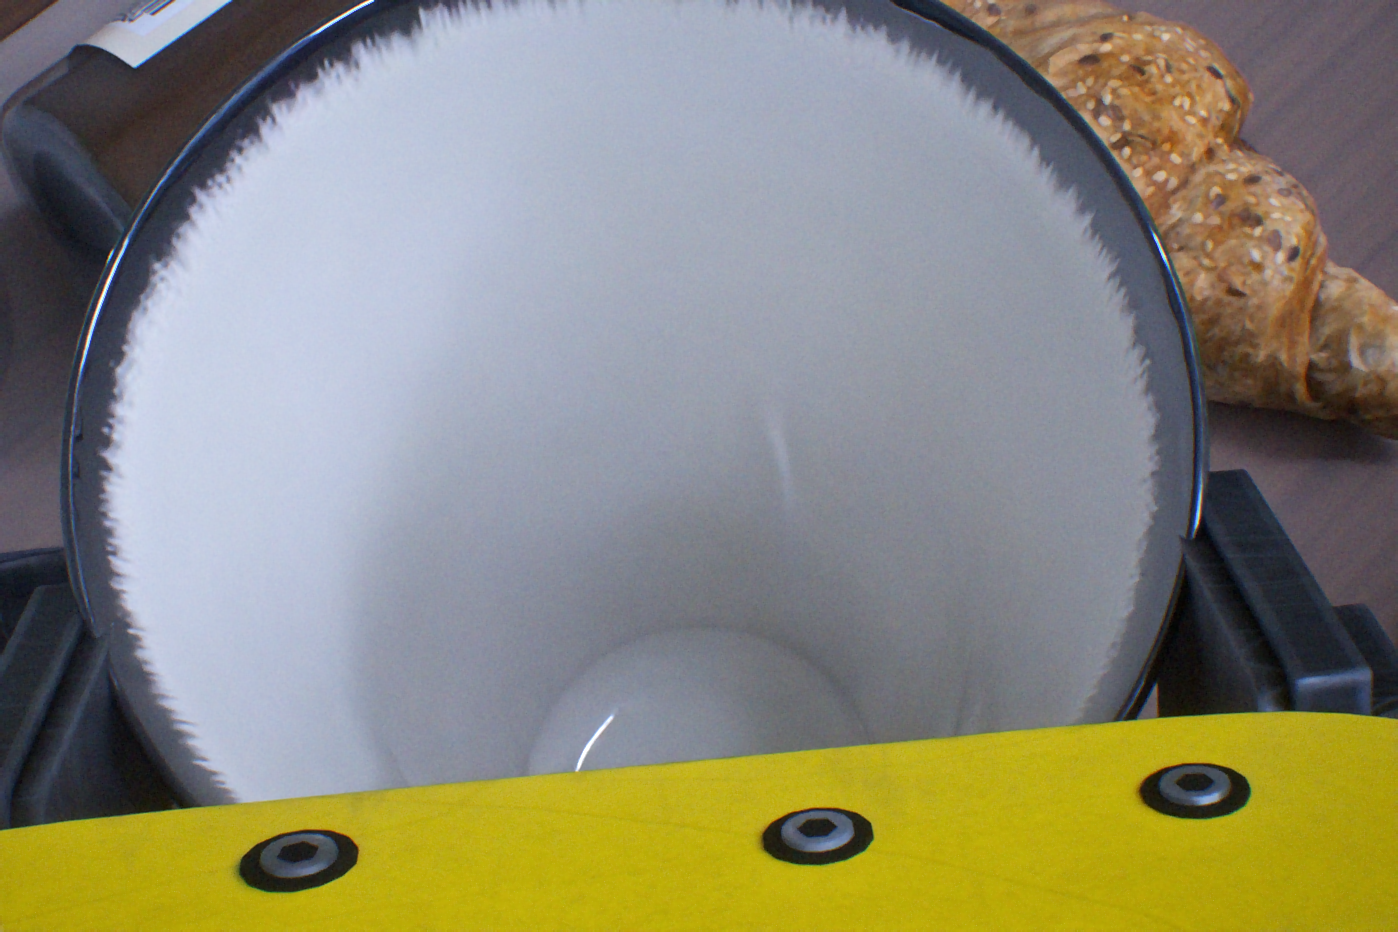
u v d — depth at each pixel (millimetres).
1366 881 118
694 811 131
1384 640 185
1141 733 134
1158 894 119
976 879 122
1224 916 117
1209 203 475
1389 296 481
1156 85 482
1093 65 485
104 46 472
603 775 136
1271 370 473
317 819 135
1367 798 126
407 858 130
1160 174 473
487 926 122
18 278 537
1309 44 545
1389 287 509
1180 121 479
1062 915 118
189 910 127
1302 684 163
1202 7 553
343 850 131
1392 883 118
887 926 118
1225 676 177
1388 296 481
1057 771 131
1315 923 115
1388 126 532
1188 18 552
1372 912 116
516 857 128
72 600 198
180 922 126
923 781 132
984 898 120
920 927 118
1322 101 537
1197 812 125
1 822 167
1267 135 533
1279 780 128
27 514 504
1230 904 117
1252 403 482
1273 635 170
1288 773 128
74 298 532
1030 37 495
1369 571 474
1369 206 521
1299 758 130
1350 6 551
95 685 188
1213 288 471
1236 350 472
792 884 123
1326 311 474
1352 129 532
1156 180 473
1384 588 472
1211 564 185
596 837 129
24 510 505
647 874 125
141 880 131
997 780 131
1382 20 548
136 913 127
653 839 129
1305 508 483
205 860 132
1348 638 168
